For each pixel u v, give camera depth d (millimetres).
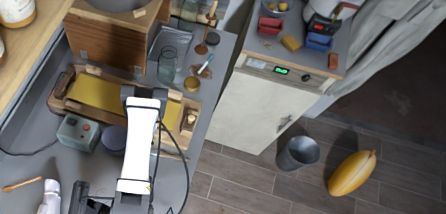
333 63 1009
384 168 1744
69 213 464
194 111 836
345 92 1441
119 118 848
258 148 1635
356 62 1321
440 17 992
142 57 847
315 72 1029
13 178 797
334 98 1647
